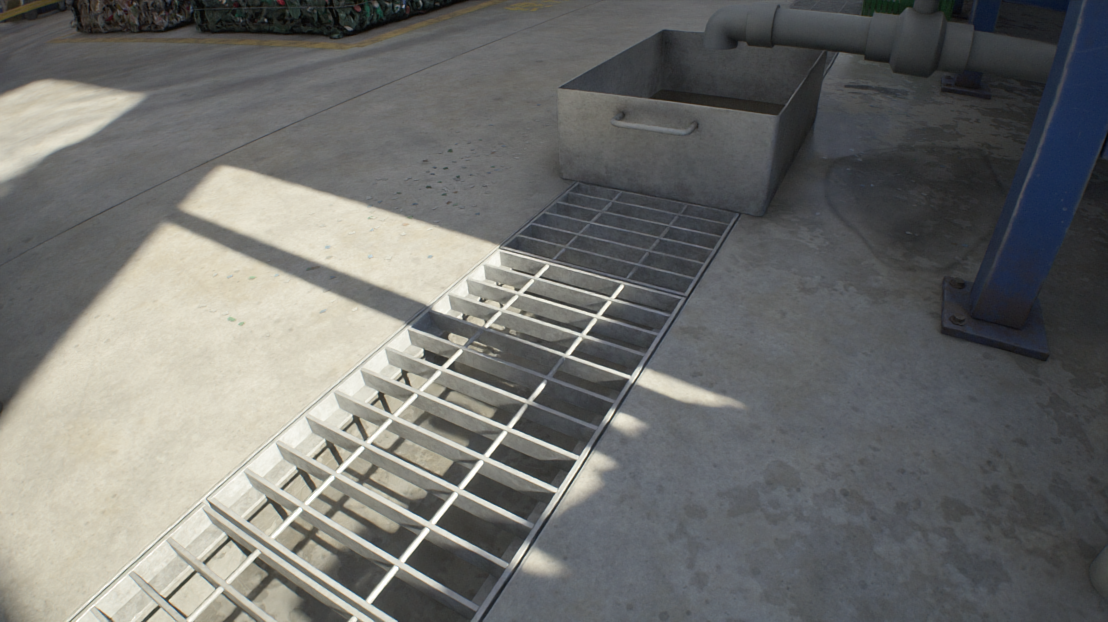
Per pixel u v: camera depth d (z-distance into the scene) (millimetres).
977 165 1045
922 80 1489
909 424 561
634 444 561
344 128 1340
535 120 1313
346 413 647
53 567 465
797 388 610
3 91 2158
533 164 1116
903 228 866
